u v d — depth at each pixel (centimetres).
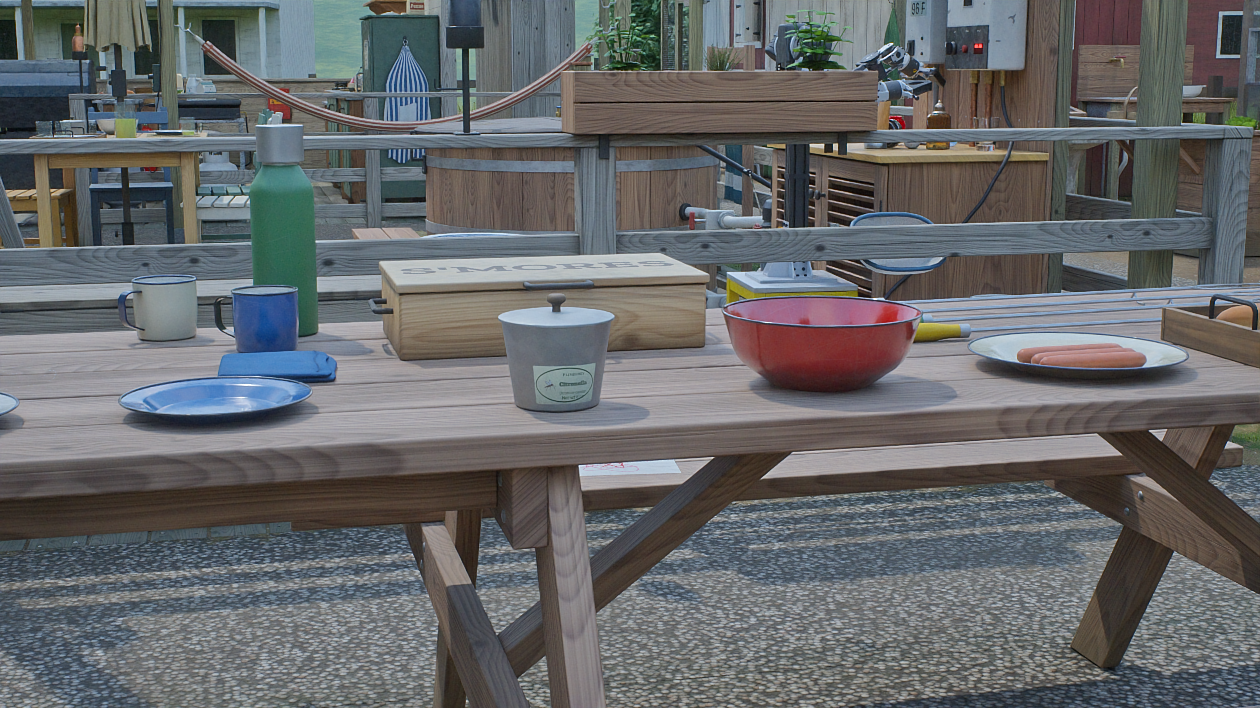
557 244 394.1
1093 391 180.6
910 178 463.0
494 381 187.0
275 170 213.7
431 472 158.8
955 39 498.8
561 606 161.3
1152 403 177.2
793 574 354.9
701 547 374.9
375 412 170.0
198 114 1134.1
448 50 1143.8
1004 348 201.4
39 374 191.2
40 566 361.2
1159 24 434.8
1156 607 333.1
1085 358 189.8
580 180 390.9
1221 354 201.4
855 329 173.1
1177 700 284.4
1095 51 1288.8
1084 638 304.4
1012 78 491.3
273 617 327.6
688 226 662.6
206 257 374.4
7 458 150.2
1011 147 467.8
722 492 203.8
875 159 461.5
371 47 1144.0
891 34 1296.3
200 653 307.5
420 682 292.9
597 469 270.2
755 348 178.0
